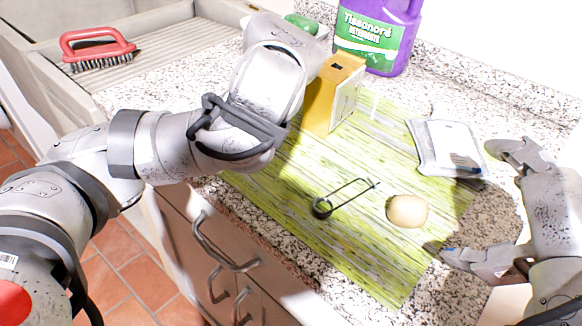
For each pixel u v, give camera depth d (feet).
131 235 4.762
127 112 0.971
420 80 2.347
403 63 2.289
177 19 3.467
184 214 2.232
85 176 0.890
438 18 2.287
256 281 1.962
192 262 2.897
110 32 2.637
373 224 1.490
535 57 2.044
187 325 3.985
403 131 1.947
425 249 1.420
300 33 1.138
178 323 3.994
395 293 1.280
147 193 2.596
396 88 2.260
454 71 2.329
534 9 1.933
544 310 0.730
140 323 3.970
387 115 2.042
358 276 1.318
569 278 0.735
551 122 2.098
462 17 2.190
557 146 1.942
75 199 0.784
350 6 2.188
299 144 1.818
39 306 0.525
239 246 1.851
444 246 1.440
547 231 0.837
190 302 3.844
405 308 1.248
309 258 1.363
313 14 2.851
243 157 0.875
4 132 6.004
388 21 2.088
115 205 1.004
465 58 2.253
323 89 1.666
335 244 1.410
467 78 2.296
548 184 0.884
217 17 3.476
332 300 1.285
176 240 2.872
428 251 1.414
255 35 1.024
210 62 2.344
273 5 3.175
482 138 1.952
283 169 1.685
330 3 2.768
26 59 2.743
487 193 1.662
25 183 0.753
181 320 4.019
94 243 4.637
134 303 4.122
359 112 2.046
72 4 3.779
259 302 2.129
